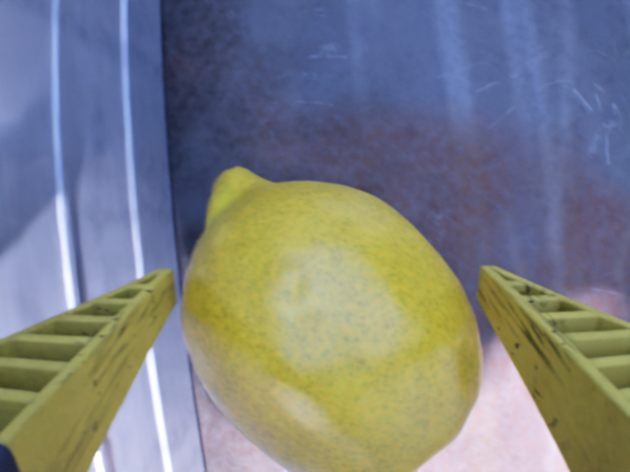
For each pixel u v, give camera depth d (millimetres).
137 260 195
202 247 124
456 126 225
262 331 103
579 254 222
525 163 223
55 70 141
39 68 134
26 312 123
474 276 228
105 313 102
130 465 169
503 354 229
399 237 117
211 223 134
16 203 122
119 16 188
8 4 117
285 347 101
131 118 194
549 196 222
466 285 229
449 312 111
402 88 226
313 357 100
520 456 231
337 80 229
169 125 238
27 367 72
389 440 102
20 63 124
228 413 115
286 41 230
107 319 92
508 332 102
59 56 142
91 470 143
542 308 99
